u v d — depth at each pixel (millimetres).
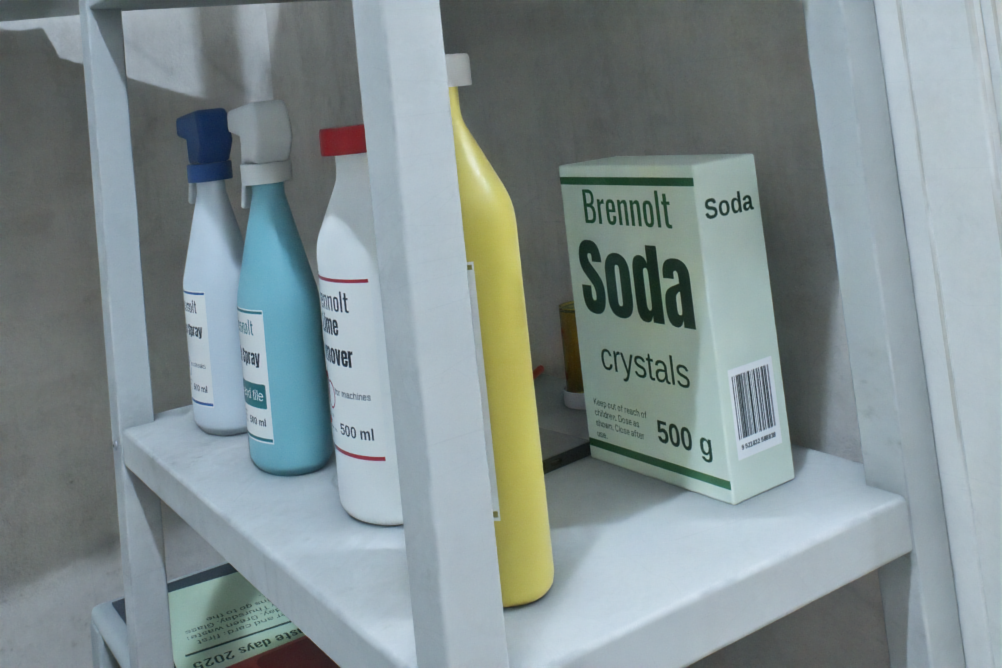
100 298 1262
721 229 592
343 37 1216
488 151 969
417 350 421
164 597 848
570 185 674
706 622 480
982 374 554
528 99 911
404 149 428
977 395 557
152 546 848
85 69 886
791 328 677
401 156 427
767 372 598
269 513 635
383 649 464
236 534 621
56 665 1189
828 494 573
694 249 587
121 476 846
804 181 663
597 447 663
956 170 561
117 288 858
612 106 817
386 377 597
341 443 615
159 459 762
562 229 879
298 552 574
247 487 683
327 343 627
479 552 423
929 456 570
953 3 558
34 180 1240
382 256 440
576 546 543
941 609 560
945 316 570
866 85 581
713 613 483
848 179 581
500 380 491
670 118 763
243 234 1362
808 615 676
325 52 1260
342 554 565
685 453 600
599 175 651
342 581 533
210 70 1366
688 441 597
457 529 419
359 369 602
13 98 1239
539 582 487
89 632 1211
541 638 457
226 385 798
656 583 495
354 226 612
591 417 667
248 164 732
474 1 977
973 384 559
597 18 827
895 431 563
